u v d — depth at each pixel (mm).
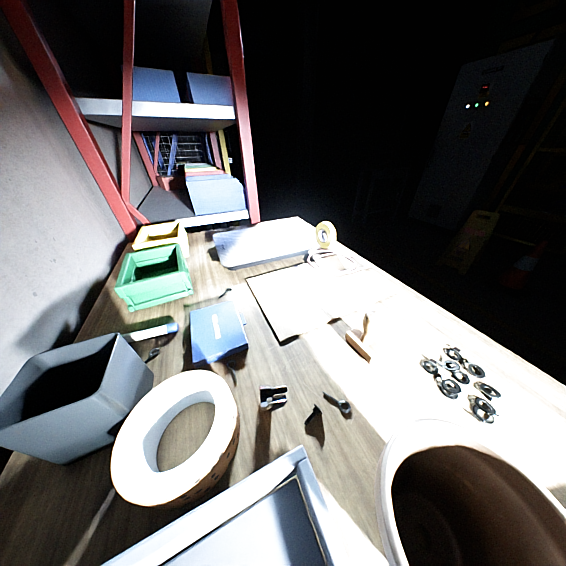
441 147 2671
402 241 2758
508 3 2154
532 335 1410
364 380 277
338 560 130
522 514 128
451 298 1749
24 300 305
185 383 226
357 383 274
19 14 395
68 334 368
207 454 174
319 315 376
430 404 251
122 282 360
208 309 375
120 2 679
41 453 179
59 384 224
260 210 4084
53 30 635
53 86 456
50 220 401
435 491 174
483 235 1883
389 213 3843
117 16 753
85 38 915
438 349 317
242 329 334
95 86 870
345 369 291
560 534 113
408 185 6295
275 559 150
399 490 182
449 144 2582
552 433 225
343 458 209
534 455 210
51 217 406
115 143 922
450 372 286
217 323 346
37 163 409
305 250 575
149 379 265
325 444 219
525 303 1688
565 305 1663
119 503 184
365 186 6210
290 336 336
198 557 151
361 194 5262
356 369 290
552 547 115
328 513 146
